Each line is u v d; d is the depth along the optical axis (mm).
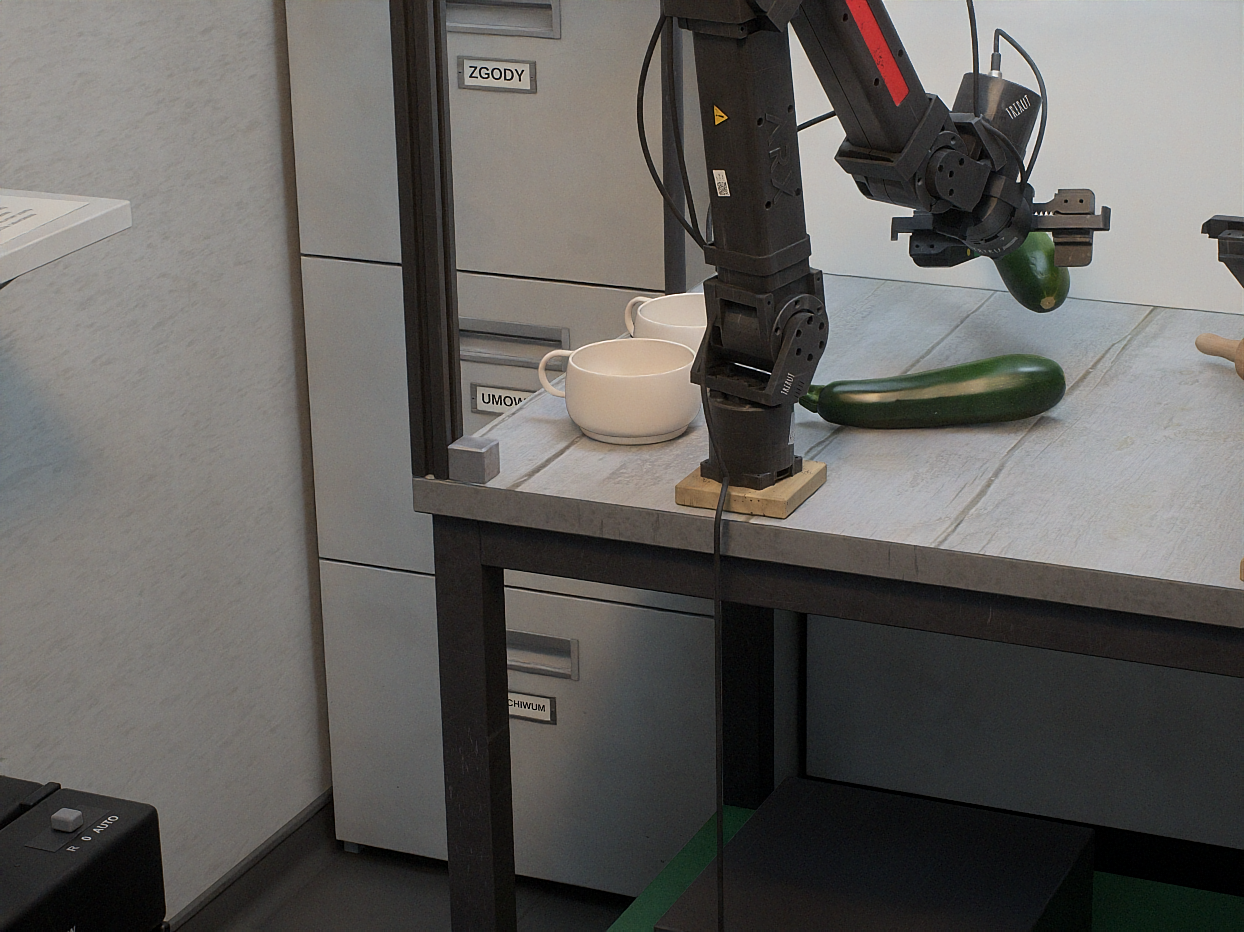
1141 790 2968
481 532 2122
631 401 2149
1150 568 1917
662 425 2161
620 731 2980
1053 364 2180
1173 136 2435
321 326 2973
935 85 2508
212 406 2876
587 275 2826
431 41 2004
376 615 3061
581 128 2777
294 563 3066
